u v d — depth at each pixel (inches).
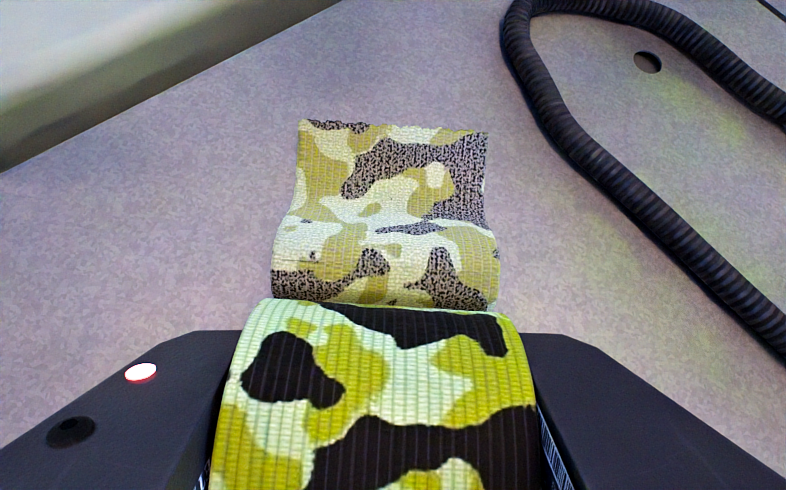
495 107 11.64
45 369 8.33
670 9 12.72
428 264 4.20
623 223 10.82
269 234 9.75
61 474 2.44
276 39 11.64
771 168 11.92
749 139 12.19
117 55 11.88
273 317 3.54
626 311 10.02
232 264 9.42
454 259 4.22
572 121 10.95
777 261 10.92
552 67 12.34
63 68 11.29
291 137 10.66
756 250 10.96
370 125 5.02
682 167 11.61
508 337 3.50
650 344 9.81
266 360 3.19
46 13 11.49
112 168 9.89
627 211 10.96
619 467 2.53
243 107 10.81
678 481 2.45
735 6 14.05
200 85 10.89
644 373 9.56
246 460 2.89
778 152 12.14
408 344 3.37
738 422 9.41
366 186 5.08
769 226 11.25
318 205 4.94
